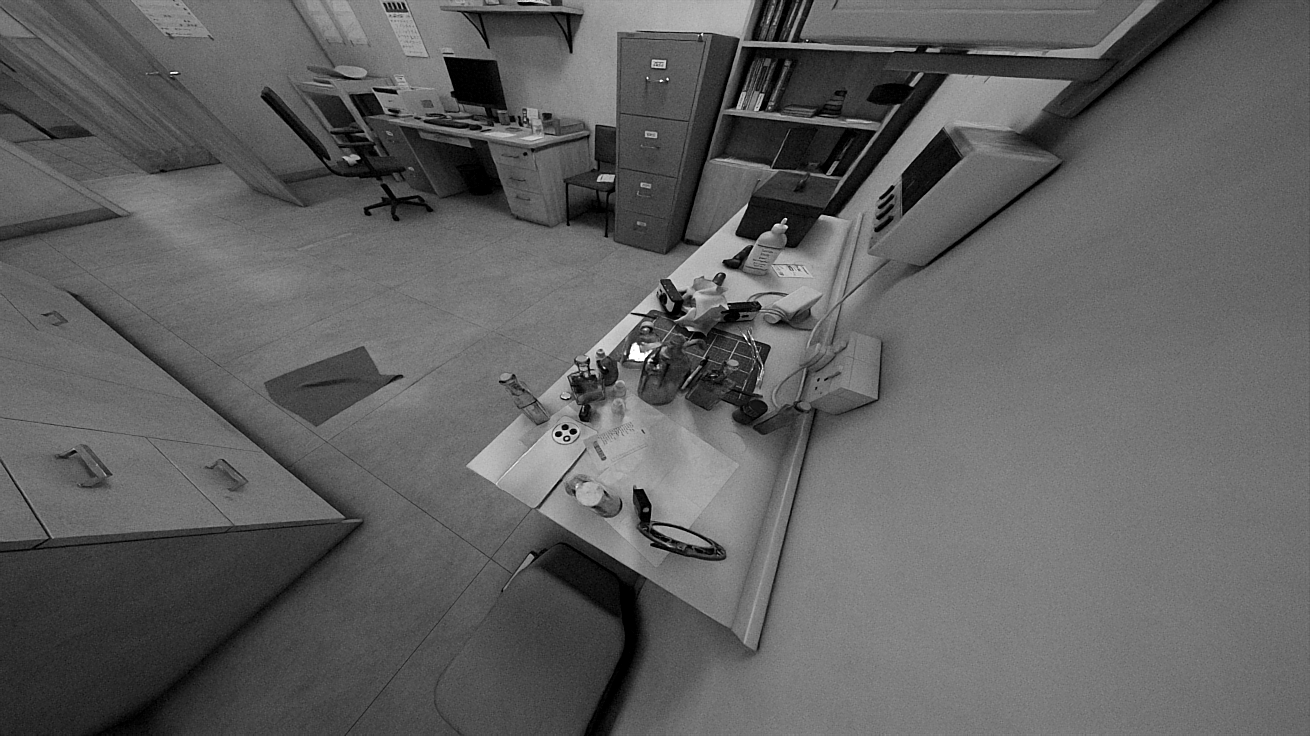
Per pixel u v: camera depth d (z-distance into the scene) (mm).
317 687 711
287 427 1175
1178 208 189
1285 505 105
